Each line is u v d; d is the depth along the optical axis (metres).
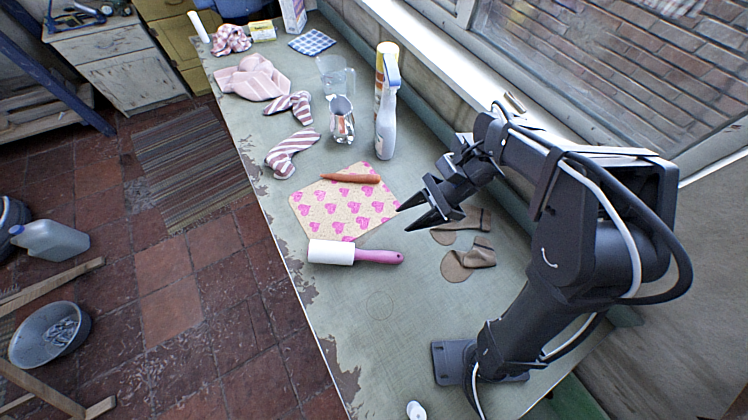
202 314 1.351
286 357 1.265
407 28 0.756
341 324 0.536
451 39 0.732
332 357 0.506
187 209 1.650
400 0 0.843
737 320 0.385
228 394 1.185
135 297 1.382
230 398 1.178
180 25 1.768
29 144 1.885
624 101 1.610
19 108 1.678
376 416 0.462
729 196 0.338
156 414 1.143
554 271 0.244
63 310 1.295
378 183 0.714
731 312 0.387
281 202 0.678
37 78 1.507
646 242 0.222
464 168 0.472
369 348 0.516
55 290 1.387
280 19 1.145
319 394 1.196
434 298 0.567
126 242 1.534
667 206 0.215
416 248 0.624
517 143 0.321
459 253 0.608
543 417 0.857
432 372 0.498
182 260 1.490
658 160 0.221
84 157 1.839
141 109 2.064
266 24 1.005
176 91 2.059
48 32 1.512
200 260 1.492
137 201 1.676
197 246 1.534
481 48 0.671
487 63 0.674
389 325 0.538
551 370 0.505
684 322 0.449
